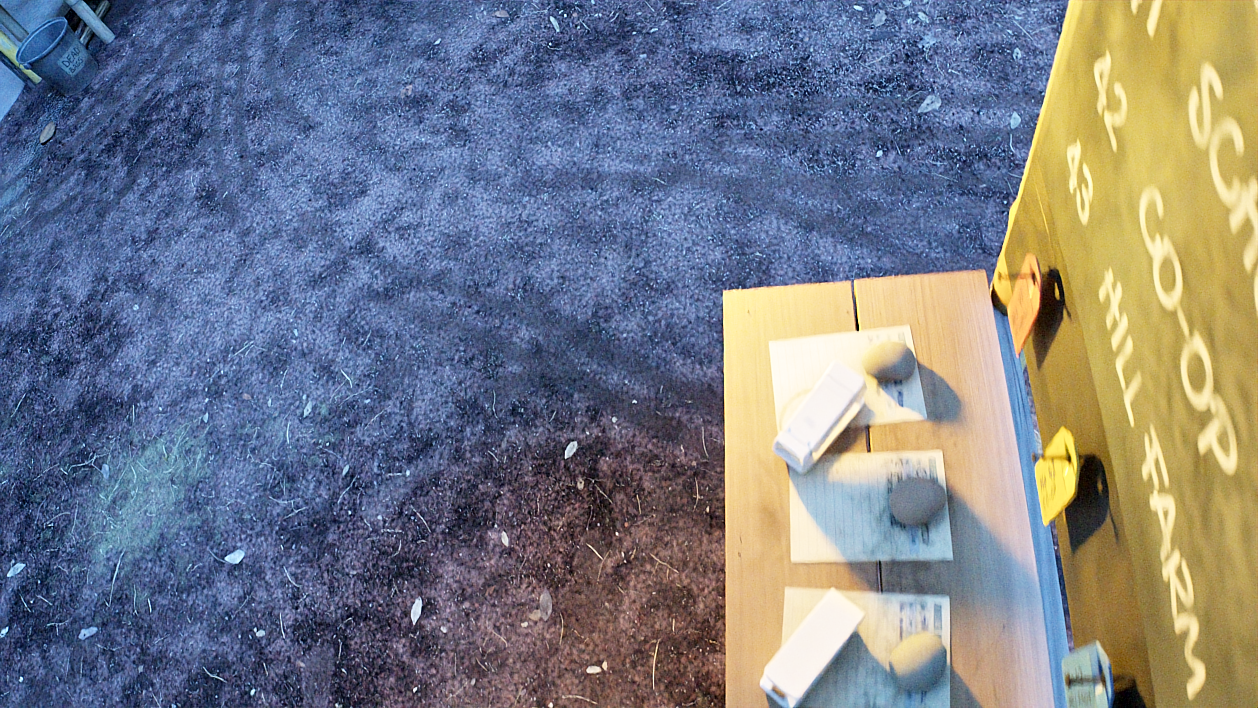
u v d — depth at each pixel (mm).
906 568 709
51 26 3094
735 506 772
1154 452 395
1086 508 510
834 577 720
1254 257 285
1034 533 719
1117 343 439
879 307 834
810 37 2303
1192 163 329
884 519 733
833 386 748
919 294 831
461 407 1984
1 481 2246
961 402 768
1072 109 479
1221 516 323
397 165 2440
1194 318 341
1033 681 641
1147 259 389
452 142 2433
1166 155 355
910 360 780
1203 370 335
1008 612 671
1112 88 411
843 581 717
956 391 774
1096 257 463
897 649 666
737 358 844
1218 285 316
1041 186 564
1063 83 490
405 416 2010
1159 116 357
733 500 775
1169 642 378
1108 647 470
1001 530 704
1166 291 369
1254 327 289
